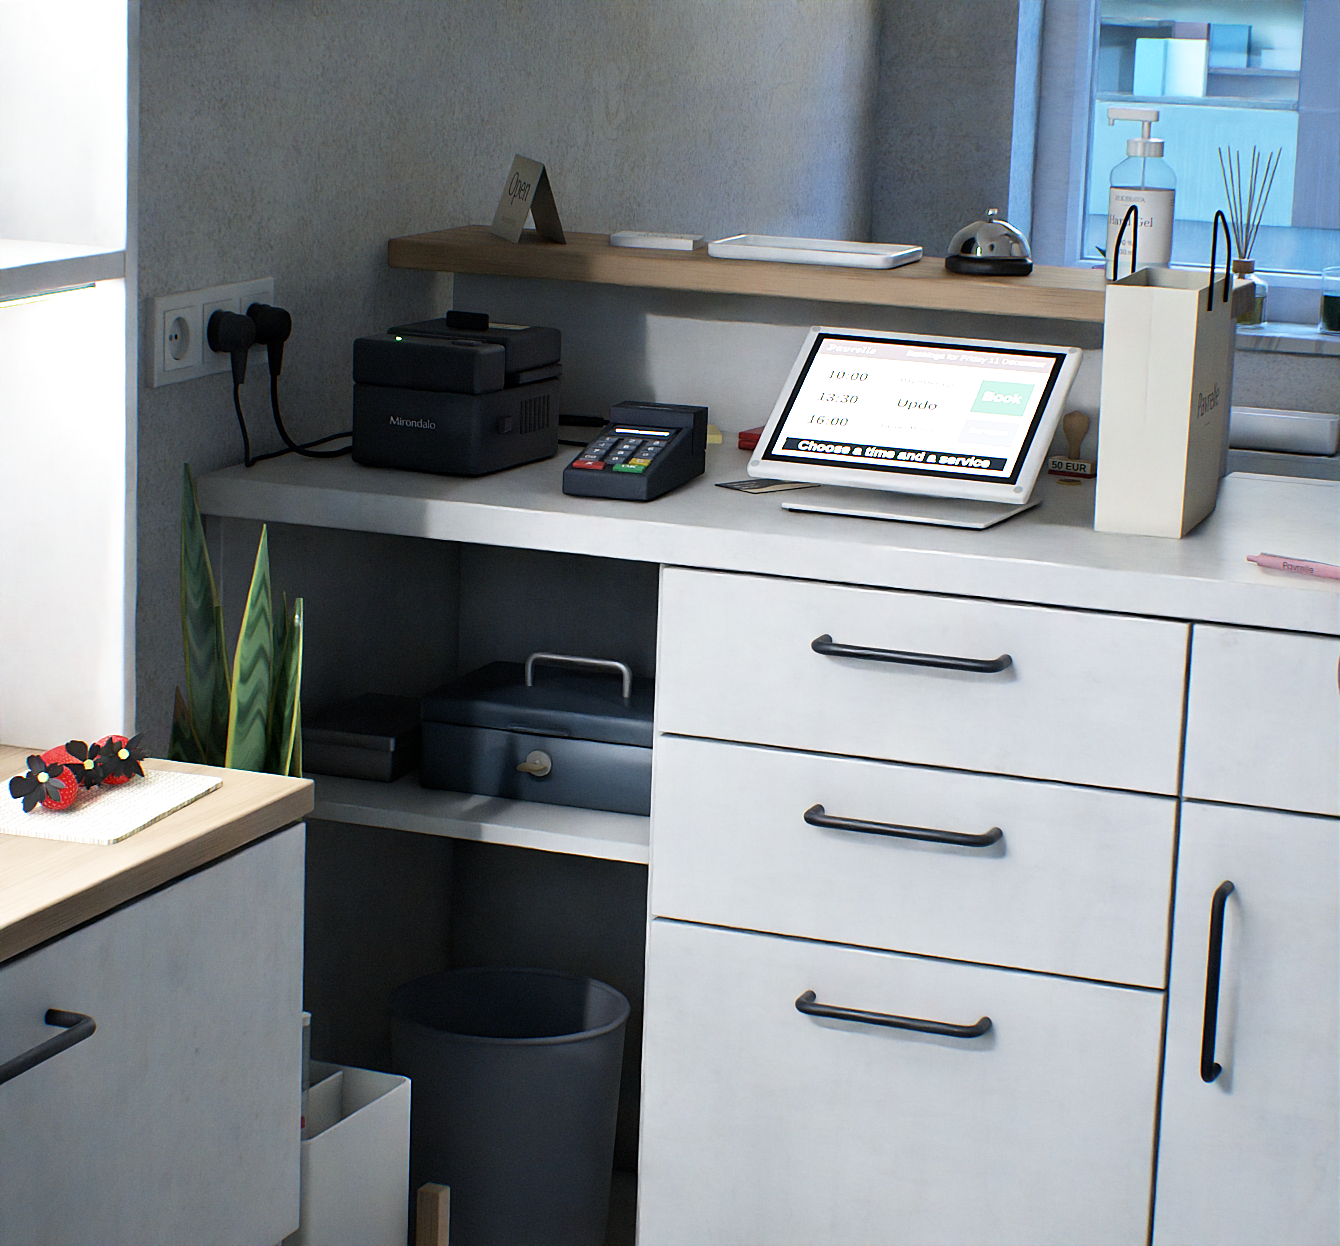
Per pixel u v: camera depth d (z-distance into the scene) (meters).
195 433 3.257
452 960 3.856
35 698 2.681
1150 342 3.065
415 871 3.743
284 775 2.863
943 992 3.056
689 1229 3.187
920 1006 3.067
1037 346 3.187
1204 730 2.931
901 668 3.019
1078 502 3.263
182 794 2.557
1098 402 3.482
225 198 3.263
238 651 2.798
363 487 3.206
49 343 2.623
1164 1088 2.997
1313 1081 2.948
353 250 3.519
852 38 4.880
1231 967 2.957
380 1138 2.925
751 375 3.612
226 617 3.287
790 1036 3.117
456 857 3.833
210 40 3.205
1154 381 3.069
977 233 3.401
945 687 3.008
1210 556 3.010
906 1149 3.095
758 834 3.095
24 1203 2.300
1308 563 2.940
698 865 3.121
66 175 2.594
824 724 3.054
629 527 3.089
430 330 3.341
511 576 3.750
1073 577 2.948
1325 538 3.118
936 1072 3.072
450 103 3.693
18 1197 2.292
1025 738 2.989
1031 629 2.971
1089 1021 3.012
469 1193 3.372
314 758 3.380
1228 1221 2.997
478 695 3.331
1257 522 3.189
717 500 3.204
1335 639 2.879
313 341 3.459
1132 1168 3.020
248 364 3.315
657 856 3.135
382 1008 3.701
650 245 3.555
